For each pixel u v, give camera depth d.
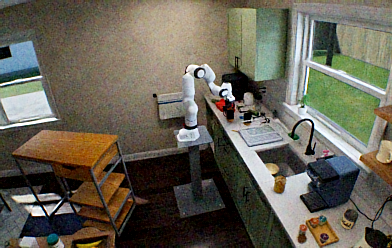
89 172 1.805
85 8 2.424
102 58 2.726
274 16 1.932
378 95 1.237
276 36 2.019
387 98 1.096
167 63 2.932
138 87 2.990
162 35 2.764
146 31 2.702
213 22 2.818
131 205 2.559
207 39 2.900
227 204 2.572
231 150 2.290
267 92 2.641
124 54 2.766
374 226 1.139
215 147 3.090
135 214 2.494
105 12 2.499
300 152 1.888
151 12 2.615
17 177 3.084
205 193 2.739
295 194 1.470
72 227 2.303
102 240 1.372
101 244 1.343
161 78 3.003
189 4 2.663
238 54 2.496
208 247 2.081
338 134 1.653
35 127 2.887
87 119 3.025
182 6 2.657
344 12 1.289
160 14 2.647
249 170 1.755
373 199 1.252
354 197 1.369
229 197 2.669
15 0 1.892
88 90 2.859
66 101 2.852
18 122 2.871
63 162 1.819
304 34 1.878
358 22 1.316
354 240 1.087
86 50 2.639
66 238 1.375
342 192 1.261
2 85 2.609
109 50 2.704
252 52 2.139
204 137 2.268
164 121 3.284
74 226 2.317
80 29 2.515
